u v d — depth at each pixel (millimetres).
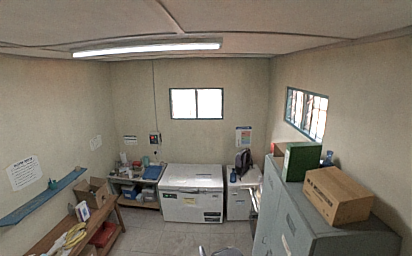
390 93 699
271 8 550
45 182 1487
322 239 656
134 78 2817
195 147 3042
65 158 1761
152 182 2505
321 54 1308
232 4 528
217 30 904
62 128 1750
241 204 2472
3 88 1194
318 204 815
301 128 1729
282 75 2216
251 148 3033
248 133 2975
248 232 2315
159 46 1074
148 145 3051
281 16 631
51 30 643
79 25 623
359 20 574
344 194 716
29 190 1354
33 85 1402
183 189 2359
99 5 457
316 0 447
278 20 687
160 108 2911
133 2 471
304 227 743
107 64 2730
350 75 980
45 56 1440
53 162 1590
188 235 2269
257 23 751
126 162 3021
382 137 737
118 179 2540
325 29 767
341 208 682
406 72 629
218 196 2375
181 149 3054
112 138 2869
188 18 677
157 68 2781
